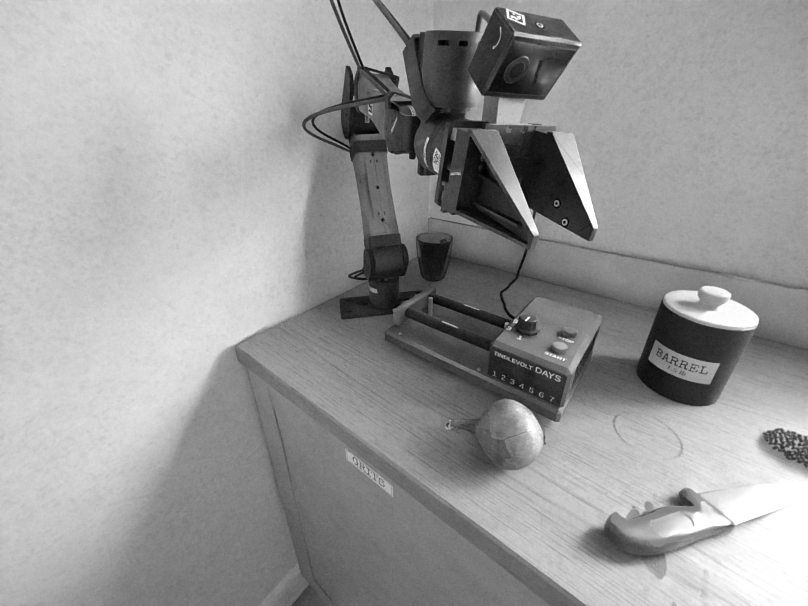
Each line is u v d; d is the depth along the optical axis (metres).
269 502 0.838
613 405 0.487
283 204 0.645
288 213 0.659
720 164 0.601
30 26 0.364
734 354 0.446
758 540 0.335
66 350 0.459
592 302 0.747
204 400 0.631
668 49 0.592
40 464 0.472
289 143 0.621
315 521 0.737
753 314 0.451
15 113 0.372
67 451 0.491
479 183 0.286
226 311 0.616
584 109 0.695
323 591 0.895
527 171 0.318
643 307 0.726
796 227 0.572
